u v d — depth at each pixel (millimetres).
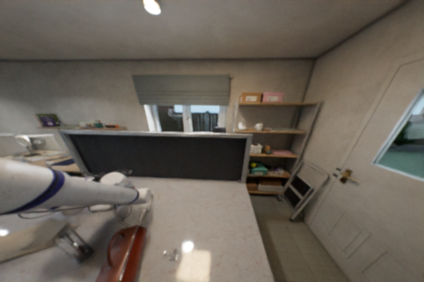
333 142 1109
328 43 1099
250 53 1299
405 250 649
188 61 1467
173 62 1480
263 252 617
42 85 1689
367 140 847
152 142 1147
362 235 847
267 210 1601
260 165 1789
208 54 1335
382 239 742
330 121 1152
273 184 1798
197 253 608
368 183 828
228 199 1000
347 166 973
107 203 424
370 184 817
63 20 875
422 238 597
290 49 1208
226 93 1557
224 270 543
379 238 757
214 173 1253
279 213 1555
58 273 524
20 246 624
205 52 1294
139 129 1887
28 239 658
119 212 851
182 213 852
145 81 1548
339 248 1000
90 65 1548
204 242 661
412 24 666
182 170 1267
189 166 1238
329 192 1123
